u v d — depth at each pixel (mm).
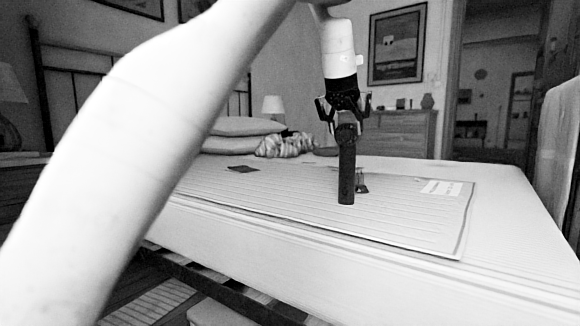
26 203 1103
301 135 1833
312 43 3368
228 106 2341
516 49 7733
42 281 178
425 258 479
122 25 1663
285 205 738
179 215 869
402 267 486
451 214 658
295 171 1264
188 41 218
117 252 206
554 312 374
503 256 463
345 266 548
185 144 227
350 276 544
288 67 3022
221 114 2329
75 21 1478
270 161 1636
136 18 1723
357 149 3114
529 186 1010
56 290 182
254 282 709
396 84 3206
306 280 609
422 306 471
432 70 2995
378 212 680
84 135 196
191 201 848
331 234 583
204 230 803
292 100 3134
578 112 619
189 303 1209
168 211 903
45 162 1129
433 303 460
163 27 1866
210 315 860
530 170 1458
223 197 820
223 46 232
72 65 1484
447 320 451
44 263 178
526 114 10663
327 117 699
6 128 1168
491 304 413
